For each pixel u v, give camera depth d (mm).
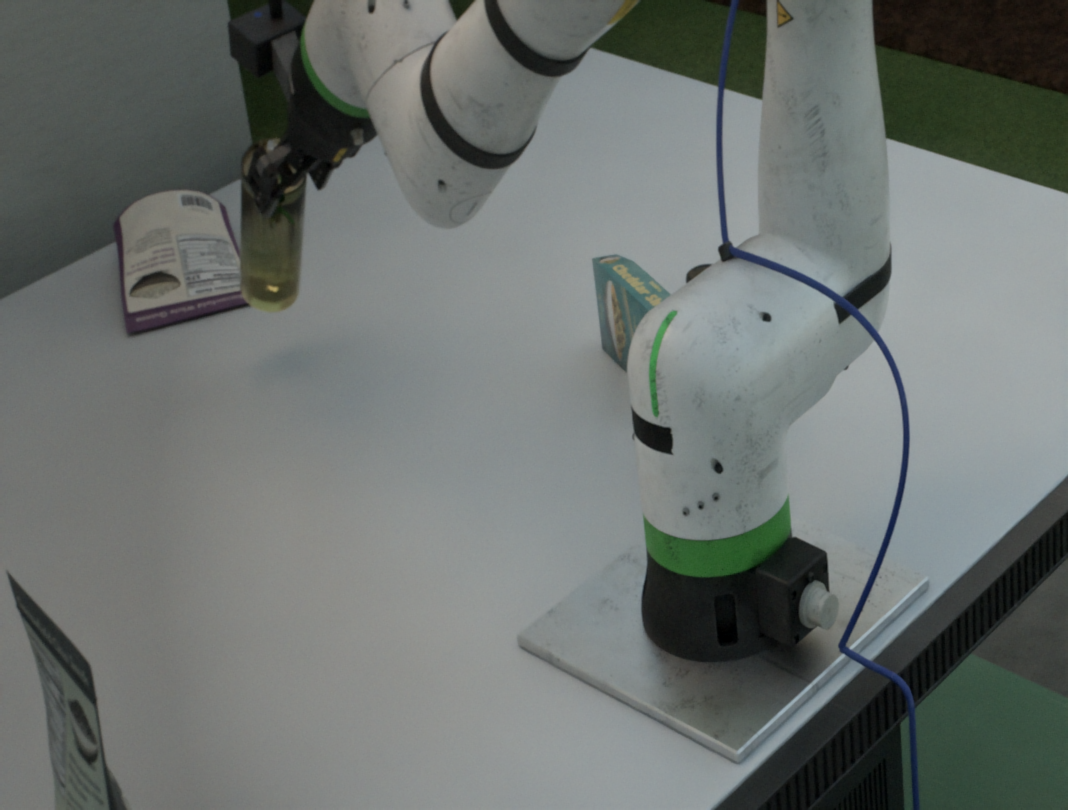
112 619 1964
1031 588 2021
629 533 2040
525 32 1731
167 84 2726
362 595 1977
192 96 2761
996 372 2254
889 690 1849
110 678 1891
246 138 2847
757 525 1825
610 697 1838
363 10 1869
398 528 2065
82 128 2635
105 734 1827
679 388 1755
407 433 2207
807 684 1821
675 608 1850
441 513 2083
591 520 2061
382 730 1815
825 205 1856
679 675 1839
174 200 2535
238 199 2685
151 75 2703
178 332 2407
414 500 2104
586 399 2247
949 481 2088
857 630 1880
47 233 2624
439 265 2513
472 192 1879
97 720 1533
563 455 2159
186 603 1979
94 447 2213
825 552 1846
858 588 1931
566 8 1692
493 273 2490
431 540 2045
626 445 2169
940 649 1906
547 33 1723
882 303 1938
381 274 2501
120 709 1855
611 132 2801
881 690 1837
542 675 1867
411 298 2449
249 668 1894
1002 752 2802
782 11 1805
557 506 2084
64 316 2451
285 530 2071
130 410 2271
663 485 1803
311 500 2112
